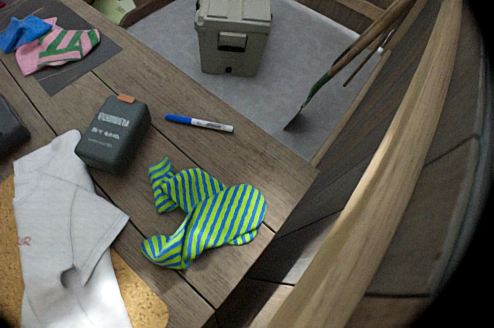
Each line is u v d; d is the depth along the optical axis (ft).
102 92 1.735
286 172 1.457
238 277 1.165
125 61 1.898
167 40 6.277
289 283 1.195
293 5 7.272
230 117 1.651
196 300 1.107
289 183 1.423
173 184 1.298
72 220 1.227
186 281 1.186
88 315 1.017
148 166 1.455
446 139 0.741
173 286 1.136
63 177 1.363
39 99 1.692
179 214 1.318
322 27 6.760
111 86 1.765
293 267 1.328
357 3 5.919
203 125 1.577
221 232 1.262
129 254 1.205
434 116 0.898
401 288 0.475
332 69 3.579
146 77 1.817
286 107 5.265
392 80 2.778
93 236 1.176
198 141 1.550
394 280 0.520
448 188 0.566
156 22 6.654
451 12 1.347
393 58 4.387
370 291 0.578
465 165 0.549
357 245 0.654
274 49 6.203
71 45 1.963
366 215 0.699
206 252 1.223
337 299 0.583
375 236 0.666
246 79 5.651
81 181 1.340
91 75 1.817
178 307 1.089
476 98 0.677
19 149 1.484
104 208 1.272
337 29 6.747
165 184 1.288
